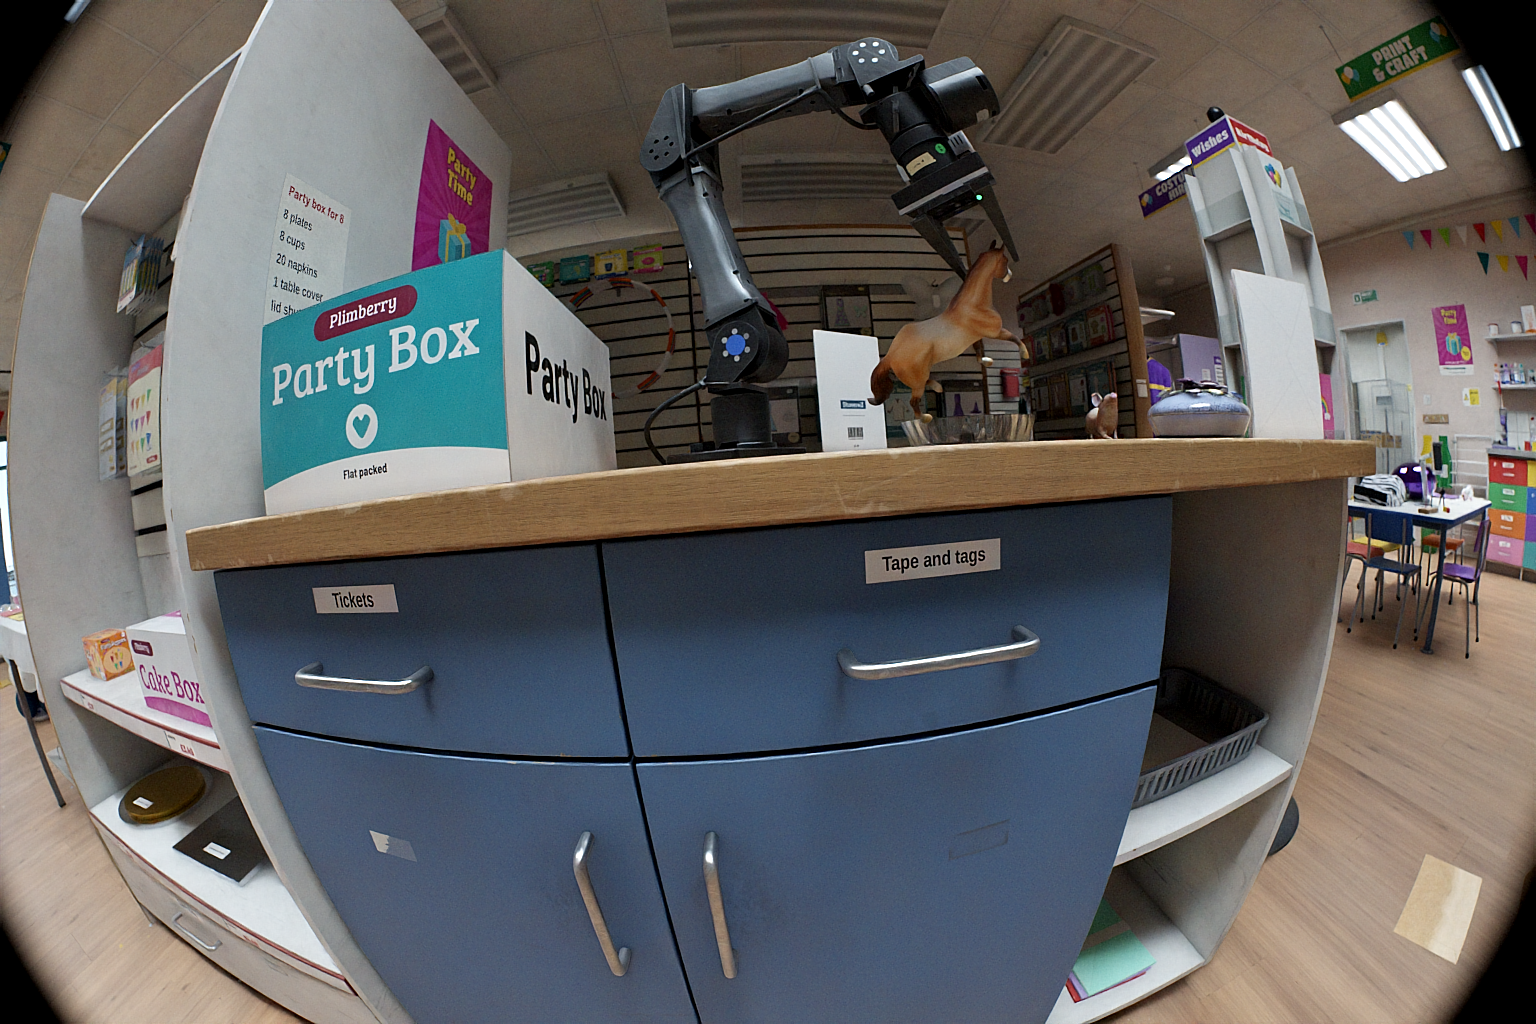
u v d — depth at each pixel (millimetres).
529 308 422
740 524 292
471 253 901
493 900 347
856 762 333
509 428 379
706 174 506
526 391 417
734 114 482
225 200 288
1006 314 5524
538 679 323
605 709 326
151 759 606
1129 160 2537
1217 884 465
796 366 2707
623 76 1987
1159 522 318
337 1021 370
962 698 329
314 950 370
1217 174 664
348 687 287
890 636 323
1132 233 3751
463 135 790
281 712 326
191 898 343
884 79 401
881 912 351
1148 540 320
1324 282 563
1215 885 468
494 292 362
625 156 2785
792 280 2652
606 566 315
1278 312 358
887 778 335
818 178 3188
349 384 361
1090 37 1416
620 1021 369
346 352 358
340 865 346
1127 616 326
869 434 766
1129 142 2317
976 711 331
